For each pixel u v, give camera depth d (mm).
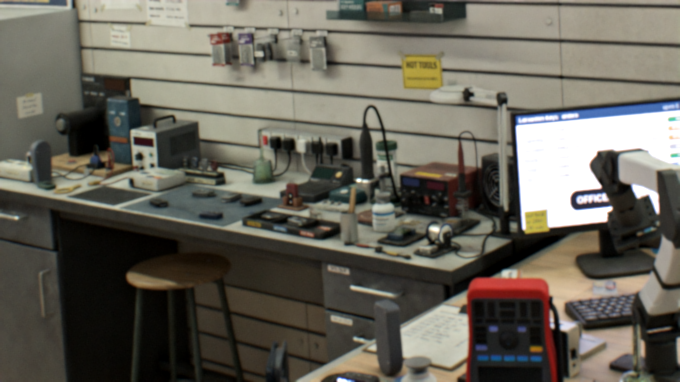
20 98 4442
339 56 3870
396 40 3723
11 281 4090
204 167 3945
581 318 2648
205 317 4392
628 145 3008
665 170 2218
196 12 4246
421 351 2540
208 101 4259
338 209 3507
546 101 3422
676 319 2355
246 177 3995
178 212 3600
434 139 3676
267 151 4110
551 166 2975
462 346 2554
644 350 2367
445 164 3535
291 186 3572
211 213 3515
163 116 4154
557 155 2977
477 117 3572
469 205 3434
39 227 3960
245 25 4108
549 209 2976
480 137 3573
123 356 4145
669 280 2274
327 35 3891
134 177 3923
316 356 4076
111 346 4103
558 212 2980
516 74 3486
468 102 3379
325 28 3892
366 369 2476
